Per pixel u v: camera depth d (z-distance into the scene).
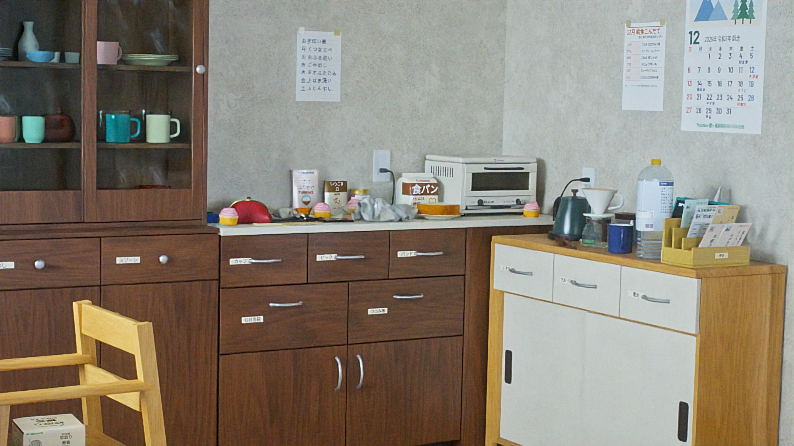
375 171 5.256
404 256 4.871
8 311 4.179
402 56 5.282
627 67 4.896
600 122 5.033
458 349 5.022
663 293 4.230
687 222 4.239
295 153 5.088
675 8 4.684
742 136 4.437
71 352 4.290
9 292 4.175
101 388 2.882
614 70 4.959
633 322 4.384
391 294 4.858
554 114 5.261
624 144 4.924
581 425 4.643
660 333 4.276
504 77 5.528
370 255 4.801
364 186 5.247
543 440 4.824
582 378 4.632
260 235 4.581
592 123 5.071
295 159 5.090
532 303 4.858
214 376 4.542
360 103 5.207
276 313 4.636
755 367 4.255
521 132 5.442
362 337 4.814
